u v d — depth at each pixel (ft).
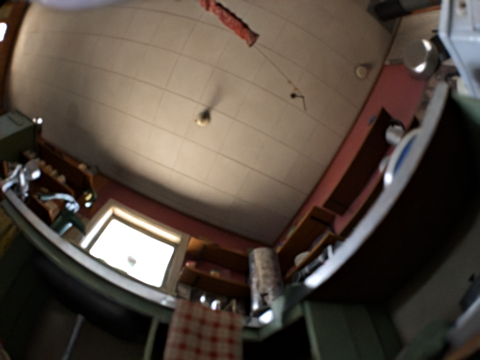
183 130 5.005
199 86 4.483
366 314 1.775
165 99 4.580
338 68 4.224
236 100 4.691
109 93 4.309
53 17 2.202
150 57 3.985
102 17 3.024
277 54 4.126
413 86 2.801
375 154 3.437
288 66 4.273
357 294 1.799
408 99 2.957
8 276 0.701
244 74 4.379
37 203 2.460
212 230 6.233
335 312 1.676
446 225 1.417
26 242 1.225
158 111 4.717
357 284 1.675
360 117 4.705
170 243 5.291
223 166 5.515
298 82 4.468
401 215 1.253
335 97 4.617
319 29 3.718
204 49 4.023
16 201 1.219
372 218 1.317
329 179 5.291
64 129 4.599
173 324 1.457
